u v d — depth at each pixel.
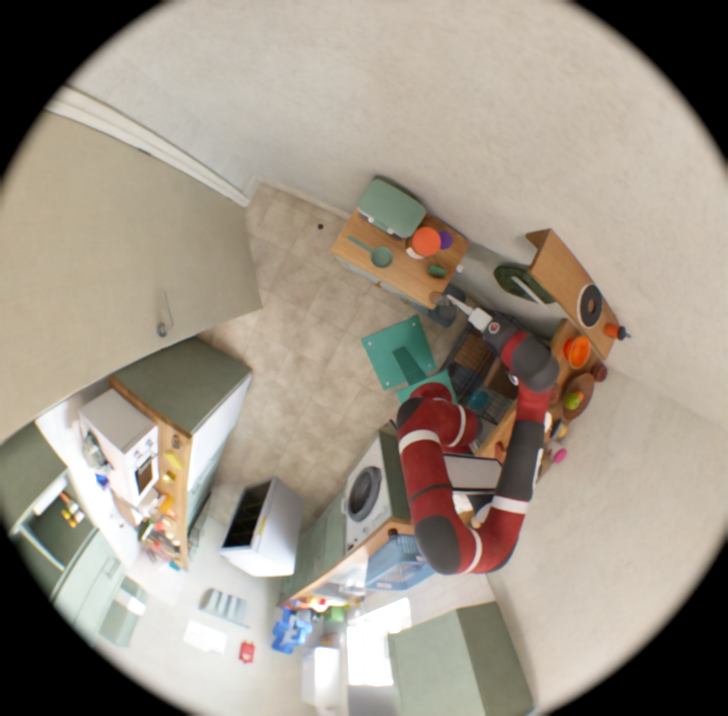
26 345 0.134
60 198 0.161
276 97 0.370
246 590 1.630
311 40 0.167
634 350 0.528
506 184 0.387
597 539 0.498
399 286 0.813
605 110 0.087
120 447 0.592
